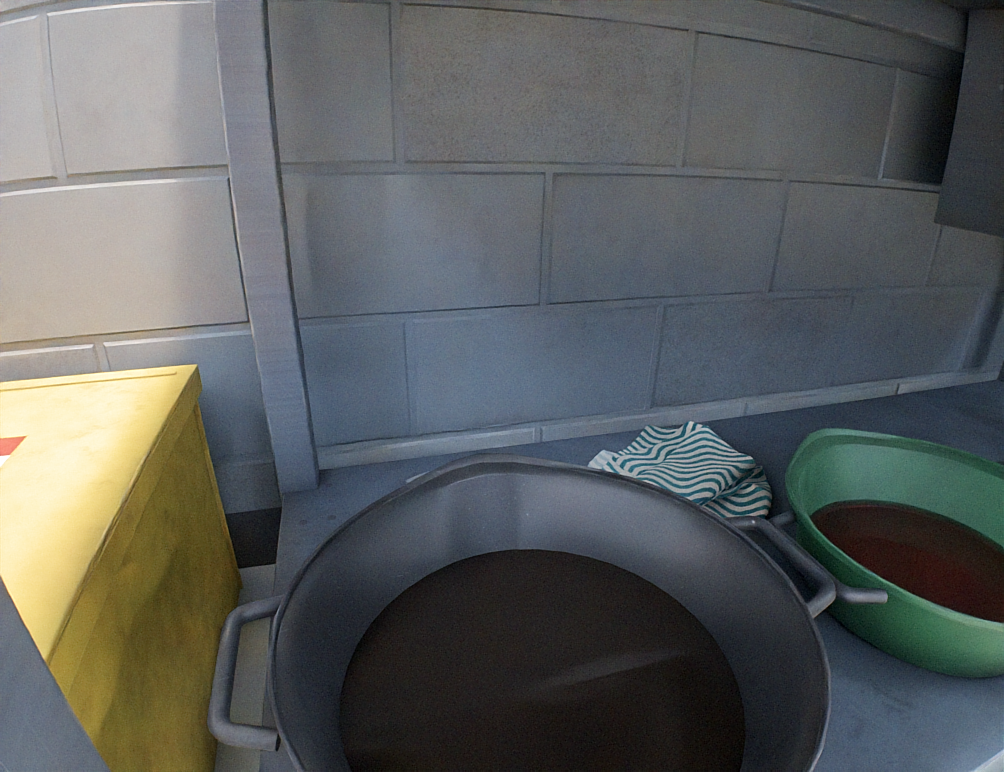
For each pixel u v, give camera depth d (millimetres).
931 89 876
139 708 414
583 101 736
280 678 357
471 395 866
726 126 805
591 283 847
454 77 681
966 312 1119
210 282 697
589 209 799
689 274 888
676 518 543
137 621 442
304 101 646
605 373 919
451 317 810
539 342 862
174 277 682
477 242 773
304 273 726
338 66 640
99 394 612
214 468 796
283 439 698
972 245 1048
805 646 389
